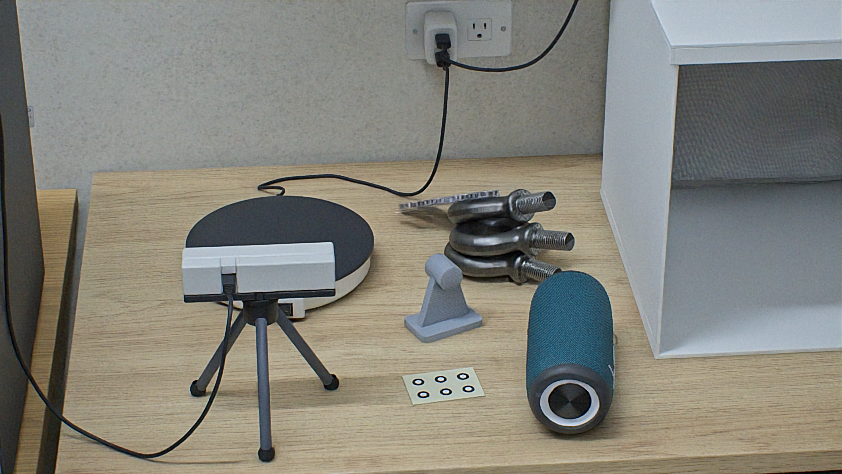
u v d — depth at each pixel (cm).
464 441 185.5
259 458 182.8
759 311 204.2
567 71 231.3
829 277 210.0
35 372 199.1
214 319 203.8
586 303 191.1
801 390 192.7
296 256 180.6
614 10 212.4
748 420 188.4
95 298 207.4
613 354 189.1
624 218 211.4
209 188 228.0
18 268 190.8
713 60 181.3
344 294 206.3
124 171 231.6
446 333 200.6
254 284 180.5
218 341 200.3
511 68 214.5
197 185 228.7
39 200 229.8
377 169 232.0
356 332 201.7
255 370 195.7
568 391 183.1
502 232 212.9
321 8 225.0
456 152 235.3
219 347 187.7
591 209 223.8
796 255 214.0
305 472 181.3
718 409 190.0
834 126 220.0
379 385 193.5
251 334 201.4
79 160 231.8
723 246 215.6
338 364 196.7
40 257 208.6
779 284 208.8
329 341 200.3
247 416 189.0
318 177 230.1
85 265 213.2
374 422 188.1
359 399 191.4
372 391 192.6
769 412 189.5
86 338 200.8
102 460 182.9
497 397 191.7
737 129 219.8
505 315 204.5
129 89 227.9
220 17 224.5
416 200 225.6
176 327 202.5
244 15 224.7
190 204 224.8
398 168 232.2
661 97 188.6
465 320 202.2
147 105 229.1
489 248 206.7
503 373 195.3
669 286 208.4
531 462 182.7
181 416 189.0
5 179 184.2
